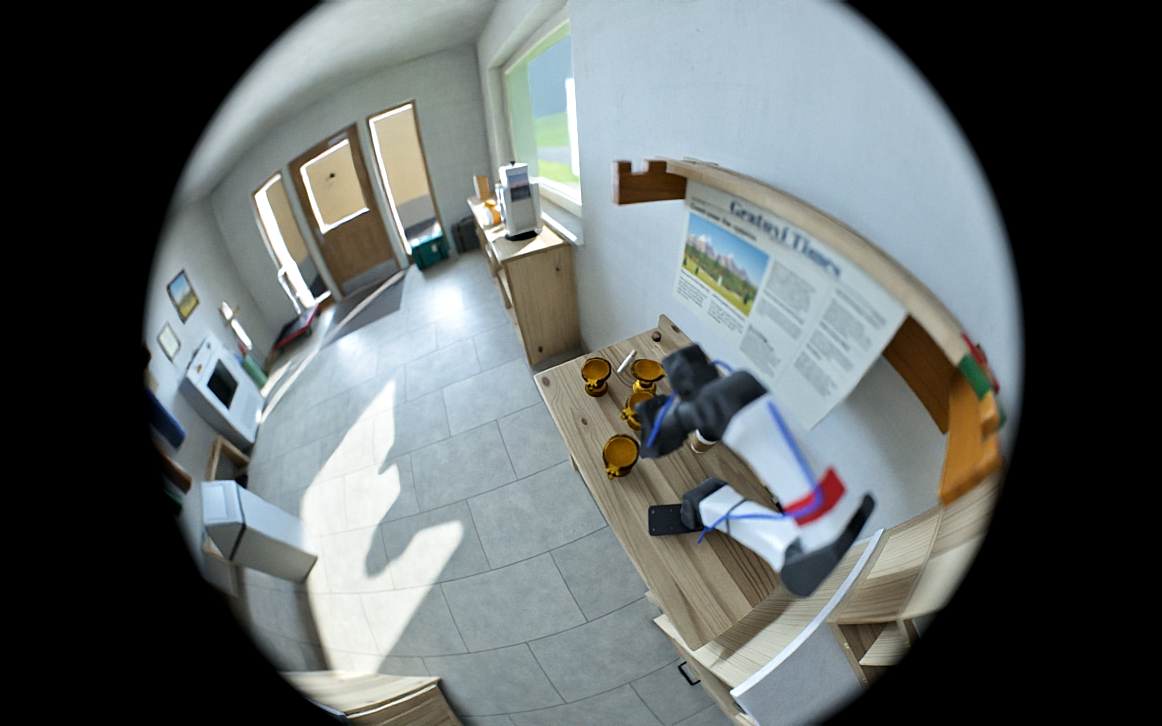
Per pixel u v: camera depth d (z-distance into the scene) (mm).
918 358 189
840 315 242
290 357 2069
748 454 264
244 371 1498
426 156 2264
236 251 1249
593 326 1576
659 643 687
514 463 1359
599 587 916
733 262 390
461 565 968
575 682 562
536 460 1370
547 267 1392
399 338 2097
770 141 312
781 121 266
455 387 1715
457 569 951
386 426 1502
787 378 360
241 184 829
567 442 660
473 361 1865
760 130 315
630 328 1164
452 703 375
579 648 699
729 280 414
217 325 1034
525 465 1351
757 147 344
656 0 225
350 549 902
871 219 215
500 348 1938
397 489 1216
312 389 1723
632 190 410
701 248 444
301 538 761
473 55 1565
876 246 191
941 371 145
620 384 769
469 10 709
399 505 1152
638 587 902
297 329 2165
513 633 745
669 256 753
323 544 866
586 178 981
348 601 663
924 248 141
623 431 671
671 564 440
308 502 1031
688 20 231
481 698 441
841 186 239
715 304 469
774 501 484
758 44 177
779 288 325
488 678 543
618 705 449
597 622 793
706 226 410
